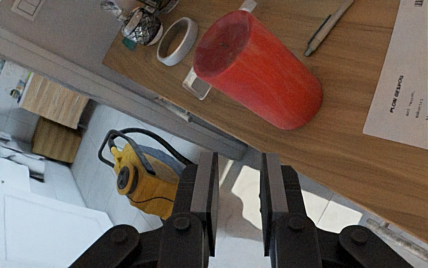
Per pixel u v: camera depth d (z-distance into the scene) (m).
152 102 1.044
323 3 0.355
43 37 0.685
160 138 1.738
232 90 0.255
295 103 0.290
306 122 0.318
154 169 1.398
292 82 0.274
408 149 0.254
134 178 1.301
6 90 2.279
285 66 0.262
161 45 0.529
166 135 1.890
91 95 0.884
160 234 0.092
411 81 0.266
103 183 2.267
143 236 0.090
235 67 0.231
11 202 1.347
